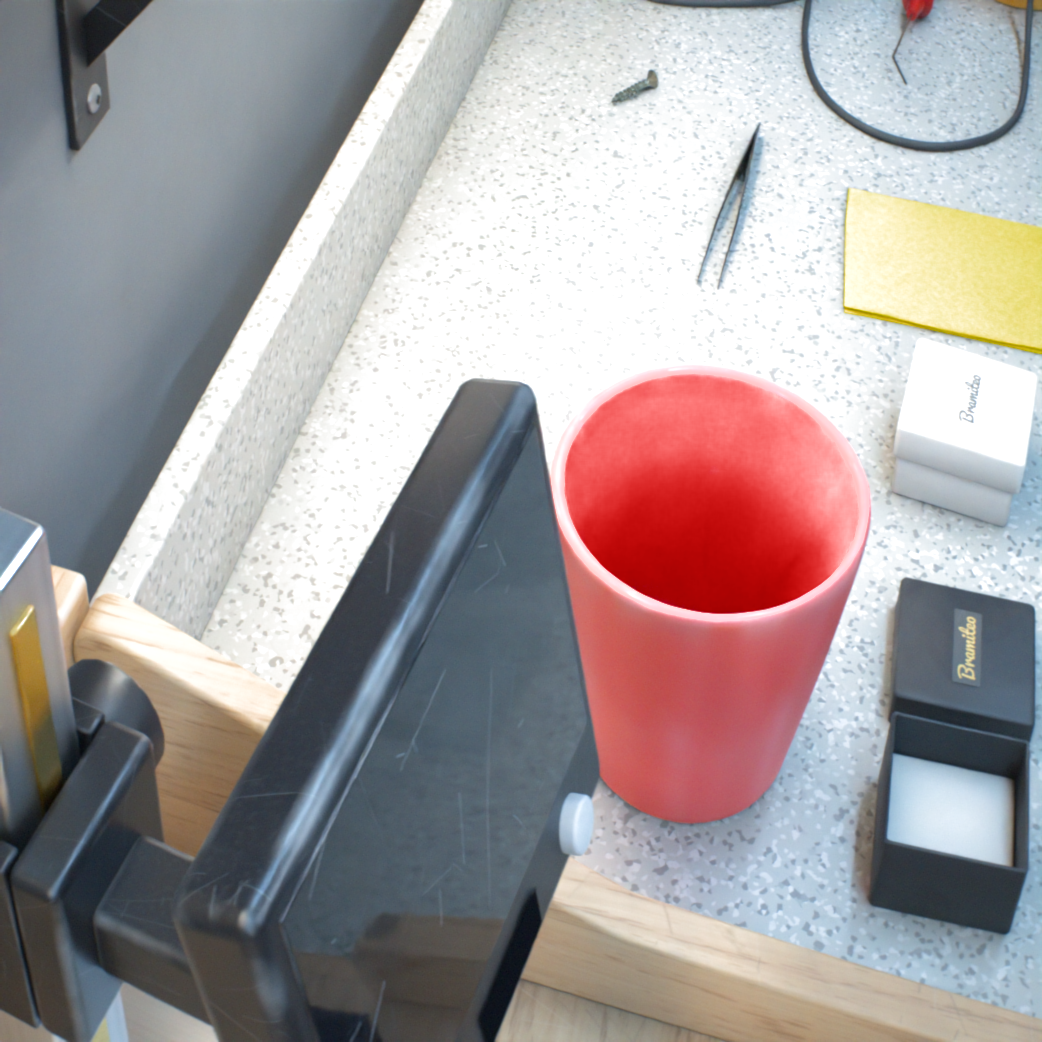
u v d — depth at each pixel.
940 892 0.577
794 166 0.887
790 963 0.513
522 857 0.355
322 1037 0.282
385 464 0.724
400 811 0.304
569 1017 0.531
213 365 0.719
